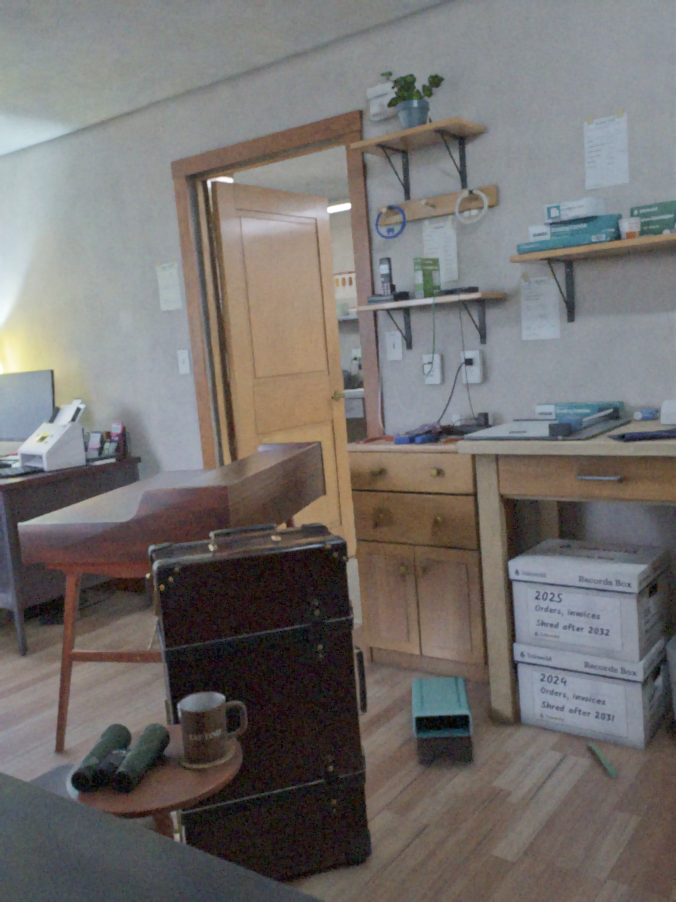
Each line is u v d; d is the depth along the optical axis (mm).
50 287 4510
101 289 4275
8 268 4700
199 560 1821
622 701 2423
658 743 2439
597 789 2224
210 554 1868
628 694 2409
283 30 3108
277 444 3366
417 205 3143
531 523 3082
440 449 2870
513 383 3042
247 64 3440
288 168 5460
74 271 4376
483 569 2595
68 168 4283
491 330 3062
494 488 2532
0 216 4671
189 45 3183
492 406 3103
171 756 1491
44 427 4009
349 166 3292
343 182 6079
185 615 1808
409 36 3083
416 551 2991
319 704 1914
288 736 1900
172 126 3827
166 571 1782
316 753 1923
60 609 4266
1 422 4478
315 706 1912
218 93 3643
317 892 1899
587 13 2712
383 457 3014
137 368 4205
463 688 2715
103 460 3945
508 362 3041
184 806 1343
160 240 3979
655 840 1992
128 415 4297
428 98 3074
